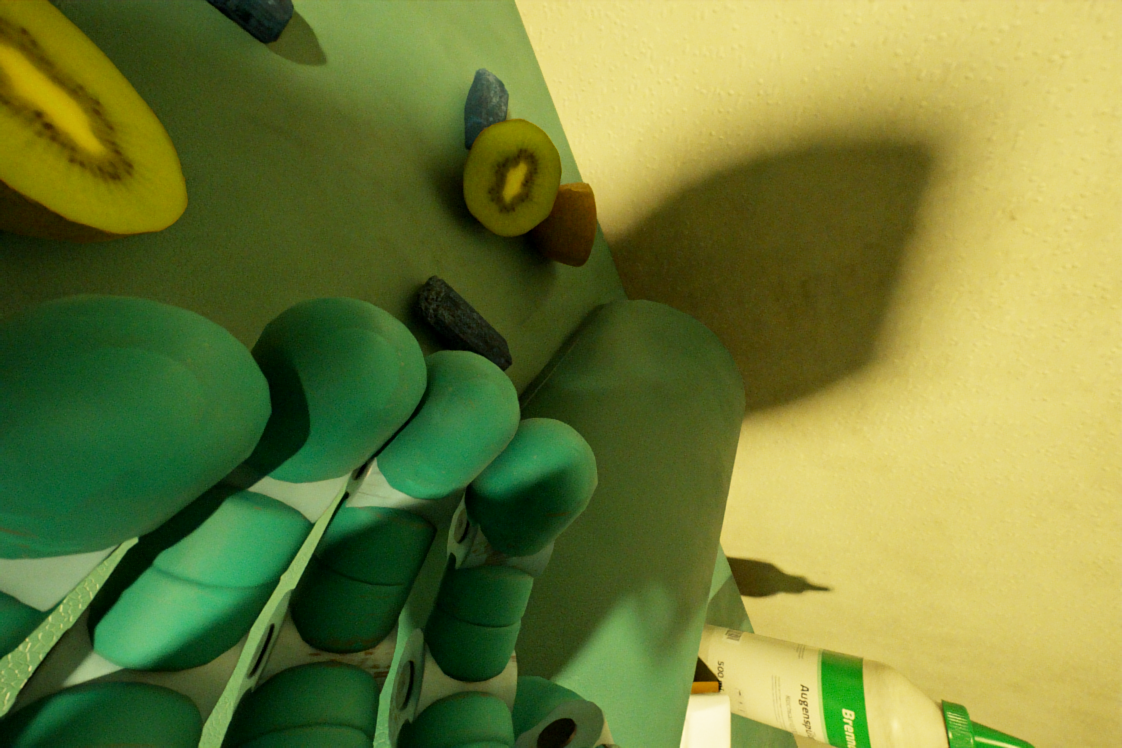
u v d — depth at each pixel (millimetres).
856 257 336
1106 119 244
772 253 362
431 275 209
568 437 75
